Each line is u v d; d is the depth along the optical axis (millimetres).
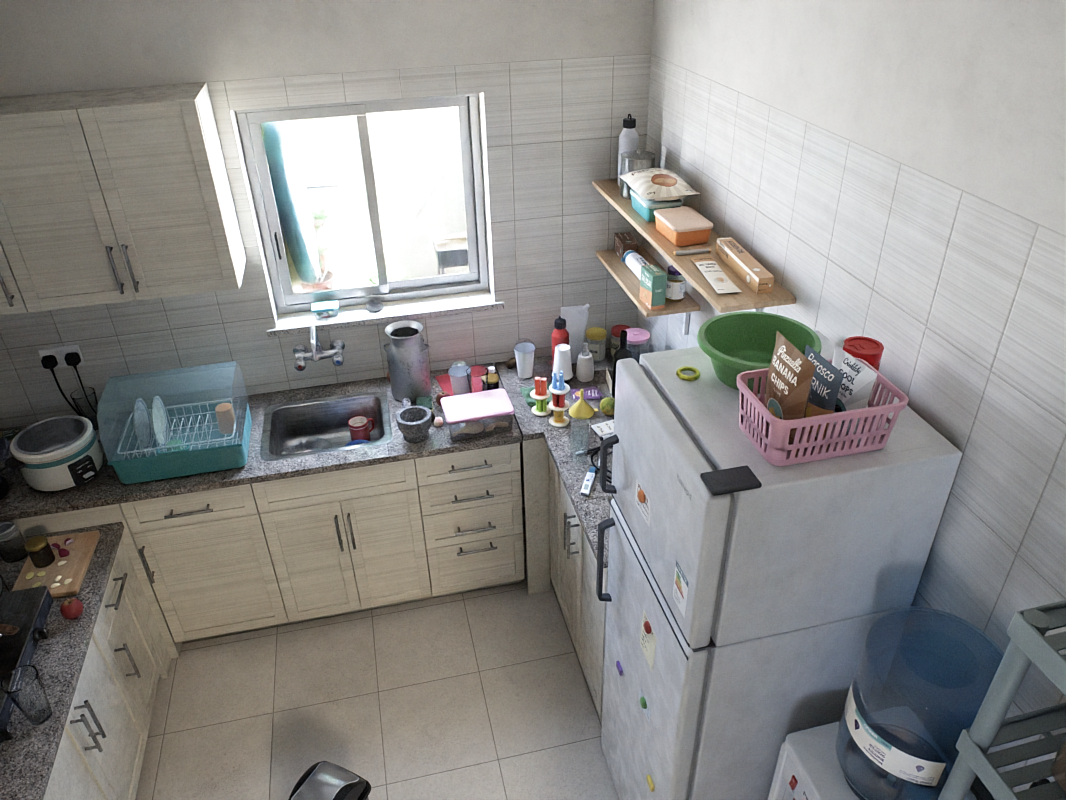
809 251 2105
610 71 2971
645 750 2201
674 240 2538
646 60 2980
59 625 2414
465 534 3254
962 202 1540
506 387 3329
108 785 2424
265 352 3239
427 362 3213
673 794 2025
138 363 3136
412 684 3100
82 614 2451
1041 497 1451
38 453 2668
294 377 3328
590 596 2772
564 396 3034
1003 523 1554
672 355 1957
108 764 2449
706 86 2559
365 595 3295
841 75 1857
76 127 2384
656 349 3381
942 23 1521
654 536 1850
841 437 1553
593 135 3084
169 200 2566
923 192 1644
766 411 1518
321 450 2965
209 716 2988
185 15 2557
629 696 2293
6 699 2097
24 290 2597
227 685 3108
